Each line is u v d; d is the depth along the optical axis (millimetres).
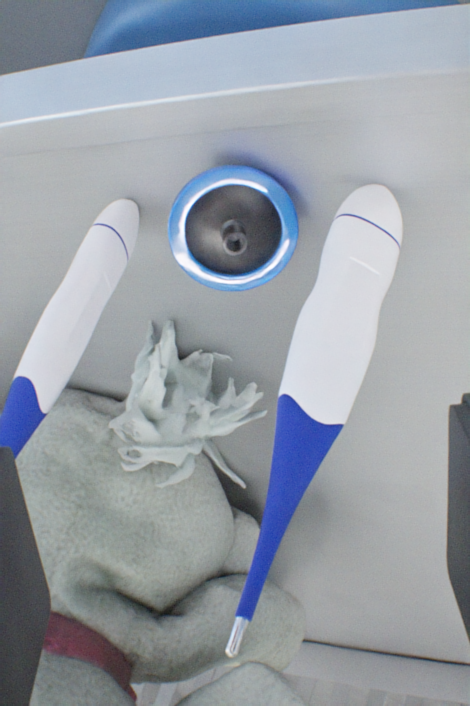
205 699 325
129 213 266
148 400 316
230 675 329
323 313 206
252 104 212
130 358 350
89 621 337
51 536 337
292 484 186
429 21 201
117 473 358
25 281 330
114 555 344
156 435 317
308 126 228
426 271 258
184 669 354
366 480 370
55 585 334
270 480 188
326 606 509
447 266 253
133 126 230
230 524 398
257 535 418
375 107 201
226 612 366
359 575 456
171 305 312
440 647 512
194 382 336
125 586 354
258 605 382
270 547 180
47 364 234
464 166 222
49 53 558
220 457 341
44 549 334
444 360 288
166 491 366
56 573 335
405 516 386
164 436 321
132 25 450
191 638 353
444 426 319
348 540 424
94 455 357
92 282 250
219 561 389
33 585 125
